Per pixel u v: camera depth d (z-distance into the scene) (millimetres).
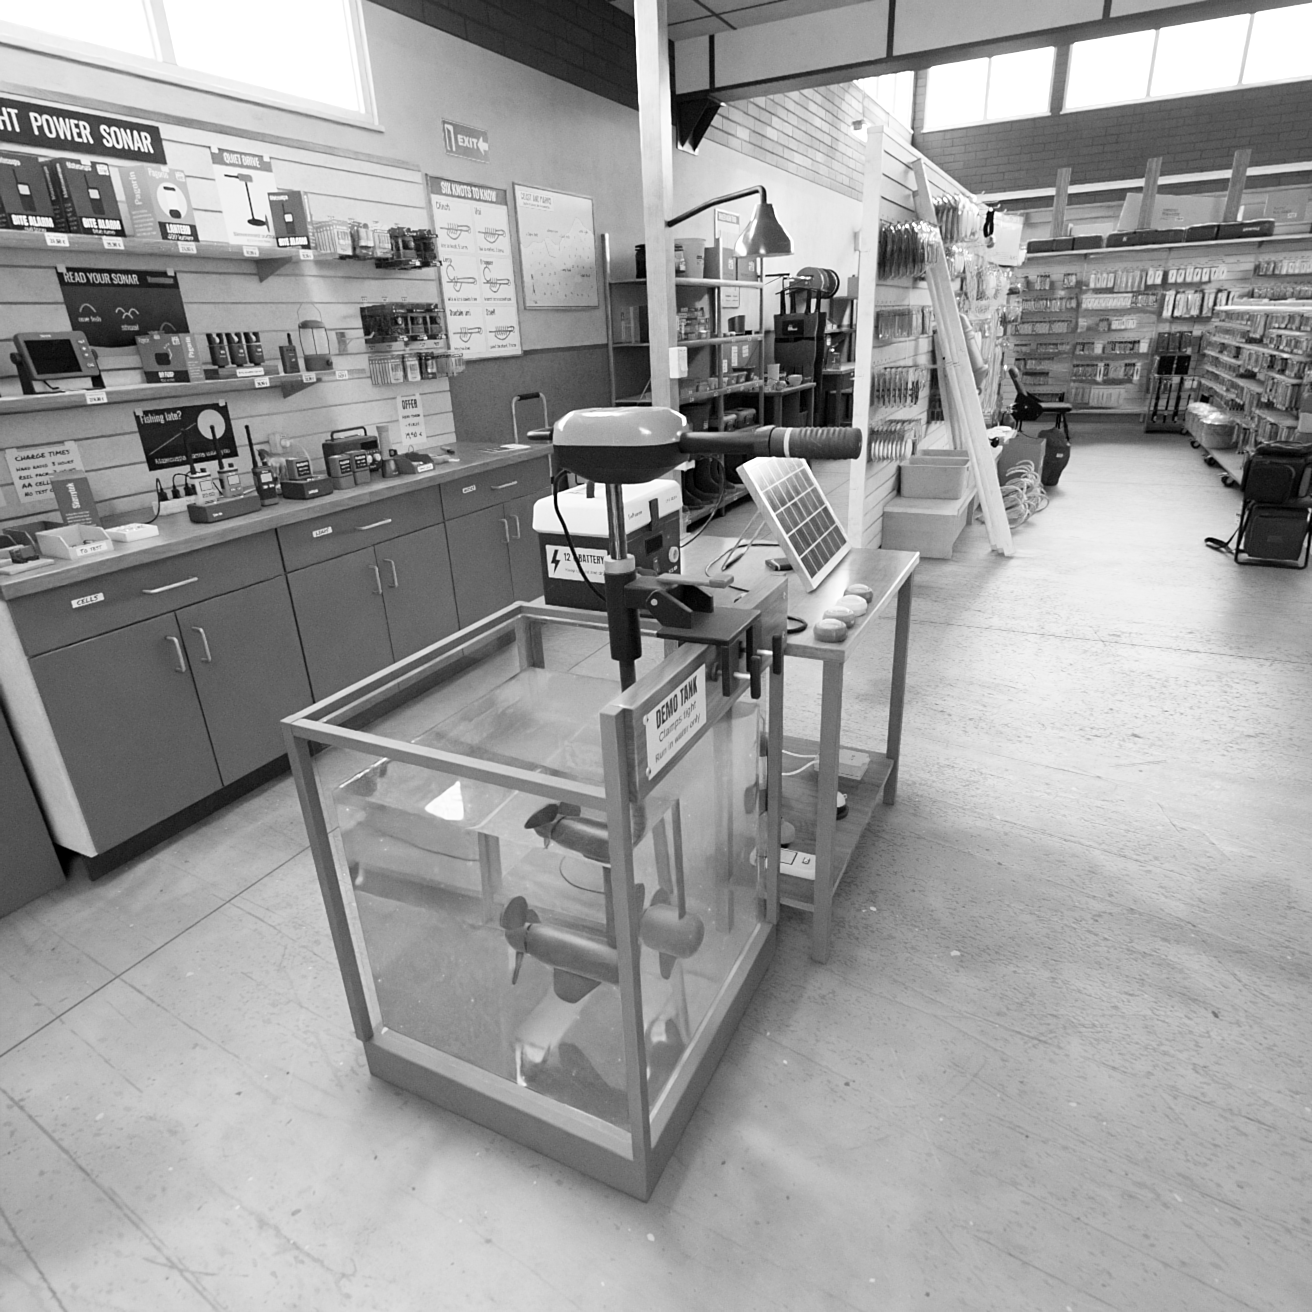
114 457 2748
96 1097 1691
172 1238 1418
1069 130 11298
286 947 2085
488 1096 1542
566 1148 1487
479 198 4163
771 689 1715
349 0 3375
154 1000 1935
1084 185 11408
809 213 8615
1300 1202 1393
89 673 2225
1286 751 2771
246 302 3101
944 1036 1743
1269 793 2542
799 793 2356
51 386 2553
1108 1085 1617
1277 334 6139
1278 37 10130
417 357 3745
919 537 5126
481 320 4301
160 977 2005
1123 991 1836
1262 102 10349
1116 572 4691
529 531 3935
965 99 11749
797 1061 1700
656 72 2078
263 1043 1803
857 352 4382
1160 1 4524
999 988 1860
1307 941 1954
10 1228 1446
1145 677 3365
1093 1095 1598
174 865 2435
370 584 3081
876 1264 1331
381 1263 1365
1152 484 6901
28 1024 1883
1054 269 10449
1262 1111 1552
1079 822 2442
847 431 1134
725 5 5067
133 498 2821
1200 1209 1389
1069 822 2444
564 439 1278
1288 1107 1557
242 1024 1856
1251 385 6651
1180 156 10880
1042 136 11453
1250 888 2138
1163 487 6772
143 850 2501
